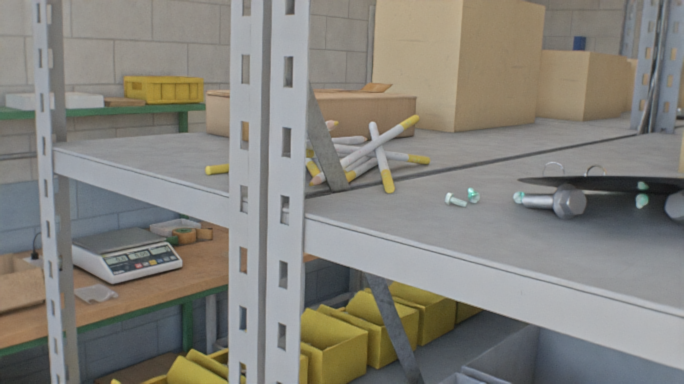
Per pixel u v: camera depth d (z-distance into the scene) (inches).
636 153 34.67
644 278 13.57
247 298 20.25
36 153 97.91
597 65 55.27
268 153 19.23
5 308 79.30
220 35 129.41
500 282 14.34
